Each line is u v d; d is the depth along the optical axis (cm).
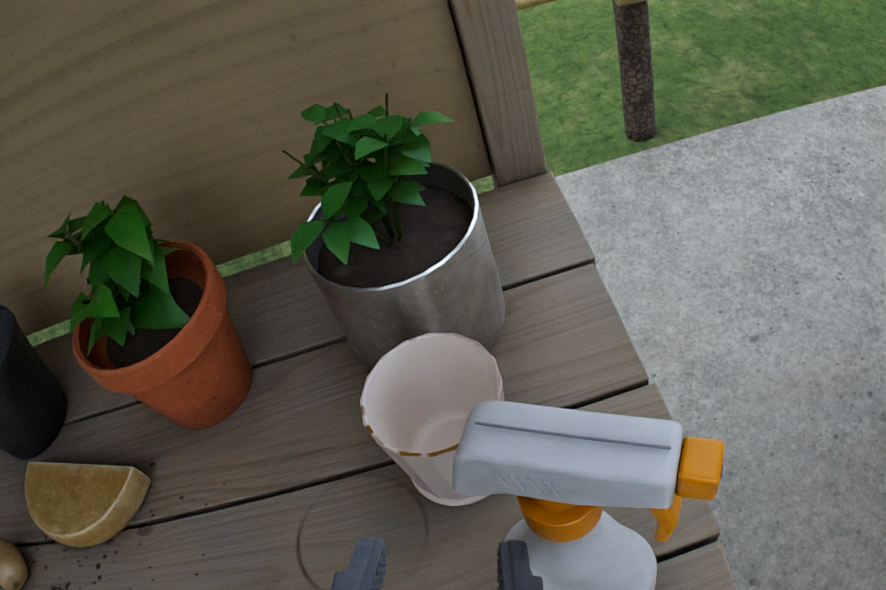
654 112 190.5
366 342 48.8
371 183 43.0
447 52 55.3
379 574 24.5
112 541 48.1
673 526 23.3
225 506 49.1
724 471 125.7
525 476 22.2
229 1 48.0
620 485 20.5
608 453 20.9
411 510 45.2
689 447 20.5
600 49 232.6
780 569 109.4
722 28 226.9
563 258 56.7
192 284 51.7
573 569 27.8
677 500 23.3
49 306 65.5
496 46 54.1
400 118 41.2
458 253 44.2
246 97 54.4
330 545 44.7
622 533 29.4
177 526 48.1
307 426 51.7
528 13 261.8
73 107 50.8
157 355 44.1
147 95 52.0
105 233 43.1
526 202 62.2
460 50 55.4
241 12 48.9
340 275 48.4
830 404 127.9
